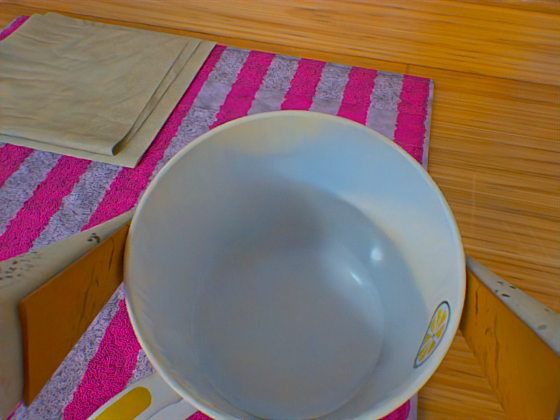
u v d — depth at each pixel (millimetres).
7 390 72
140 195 318
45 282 81
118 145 344
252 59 427
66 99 376
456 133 375
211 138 127
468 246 303
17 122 350
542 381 77
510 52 405
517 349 86
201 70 414
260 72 415
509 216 320
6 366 70
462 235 309
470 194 332
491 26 393
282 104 386
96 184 323
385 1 397
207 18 447
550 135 376
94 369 240
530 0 374
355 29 422
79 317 93
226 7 434
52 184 322
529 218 320
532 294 281
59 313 84
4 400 71
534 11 376
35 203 310
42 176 327
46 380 82
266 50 445
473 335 105
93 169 332
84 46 426
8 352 71
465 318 111
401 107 388
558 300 279
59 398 230
